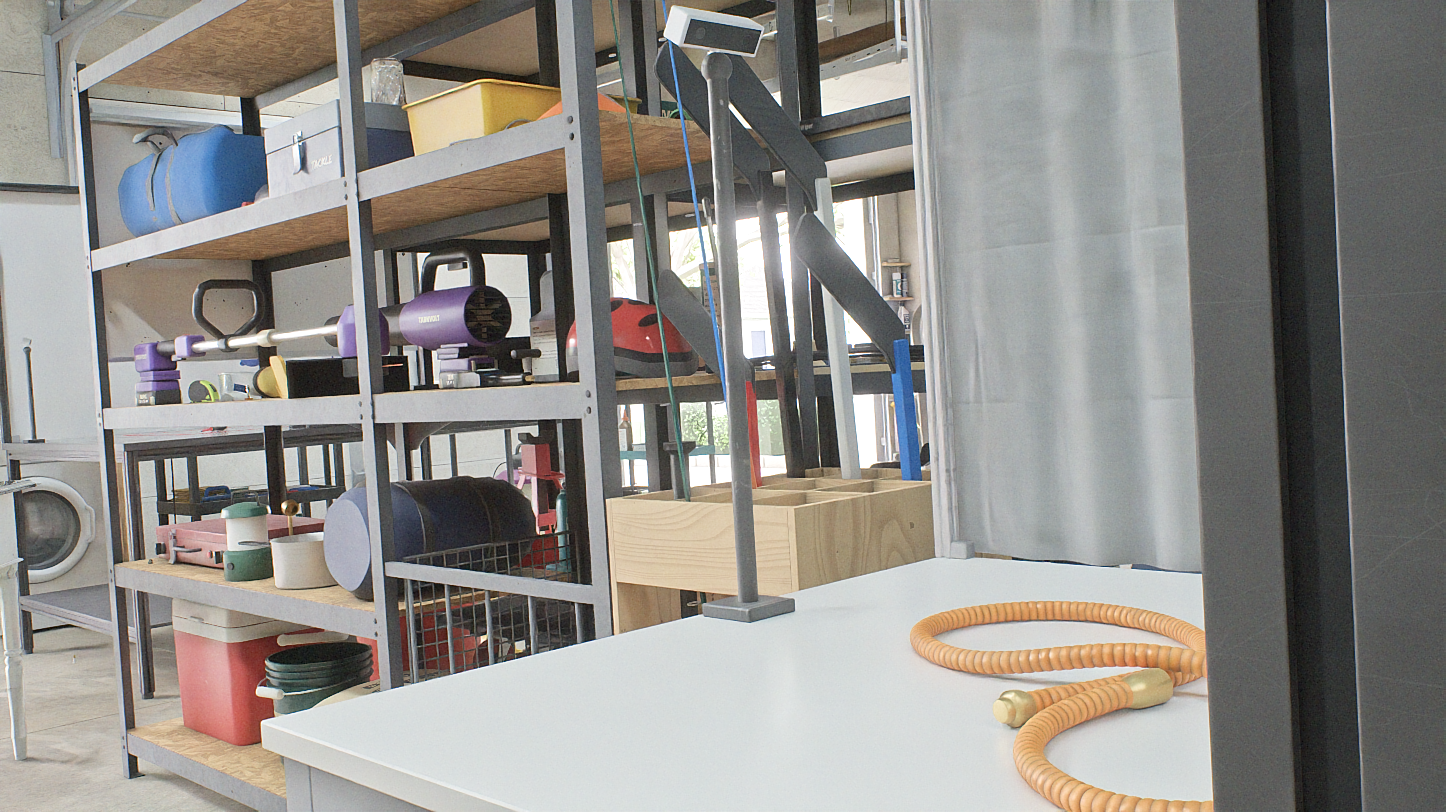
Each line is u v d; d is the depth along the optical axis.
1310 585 0.172
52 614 4.846
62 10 6.167
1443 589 0.152
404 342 2.918
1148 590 1.169
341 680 2.930
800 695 0.875
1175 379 1.254
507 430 6.927
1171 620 0.969
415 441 3.661
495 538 2.641
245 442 4.472
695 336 2.095
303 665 2.894
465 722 0.857
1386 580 0.157
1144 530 1.304
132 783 3.310
